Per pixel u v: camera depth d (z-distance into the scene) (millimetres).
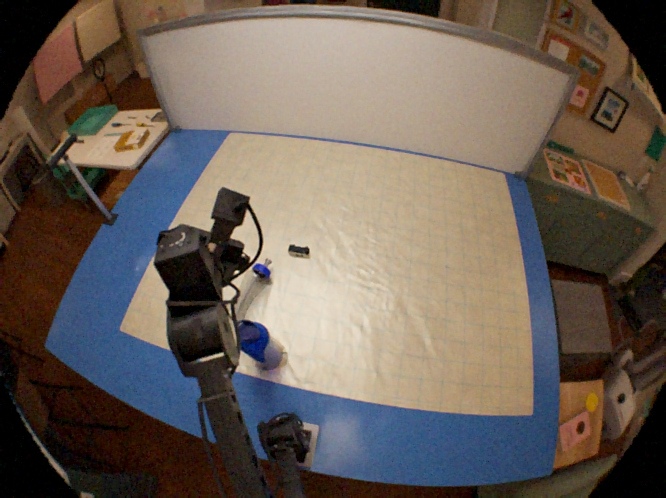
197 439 1336
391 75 1031
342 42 952
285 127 1345
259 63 1075
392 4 2874
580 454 805
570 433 866
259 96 1217
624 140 1265
